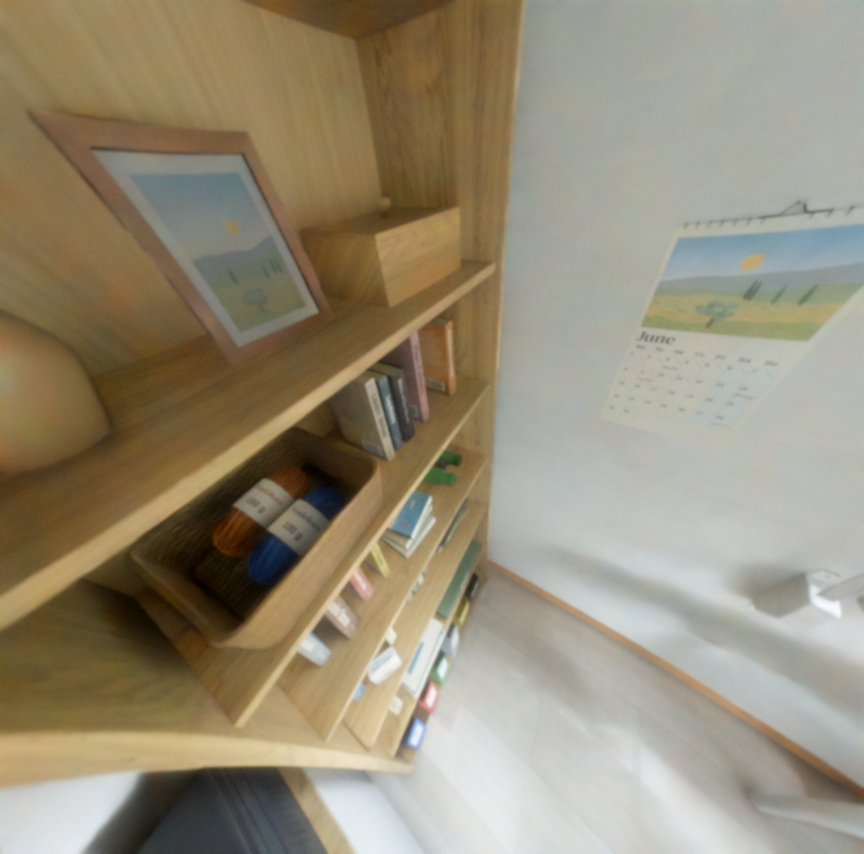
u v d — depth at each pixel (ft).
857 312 1.632
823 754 3.922
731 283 1.736
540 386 2.773
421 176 1.920
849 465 2.026
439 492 2.994
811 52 1.333
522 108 1.754
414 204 2.045
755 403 2.020
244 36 1.348
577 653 4.785
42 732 0.678
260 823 1.963
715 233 1.655
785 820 3.859
